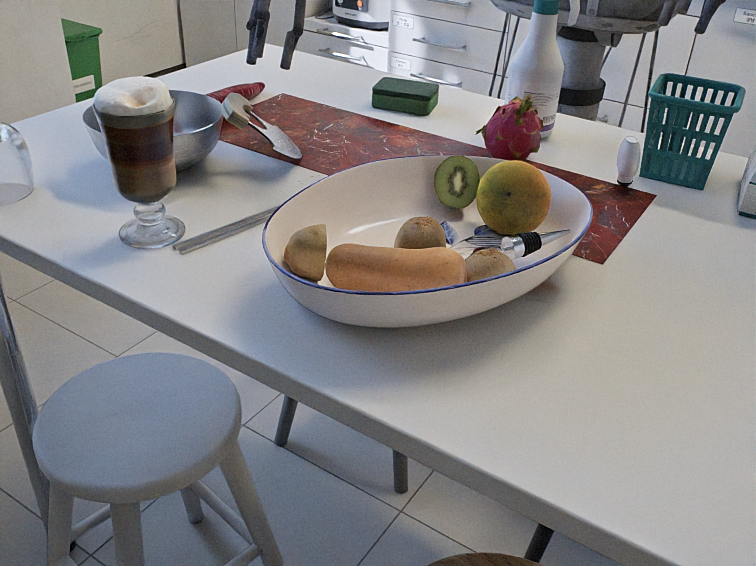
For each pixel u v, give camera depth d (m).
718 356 0.662
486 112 1.167
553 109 1.058
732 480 0.539
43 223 0.817
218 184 0.915
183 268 0.751
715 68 2.080
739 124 2.109
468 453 0.551
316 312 0.655
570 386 0.620
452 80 2.552
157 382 1.042
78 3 2.888
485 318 0.698
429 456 0.563
